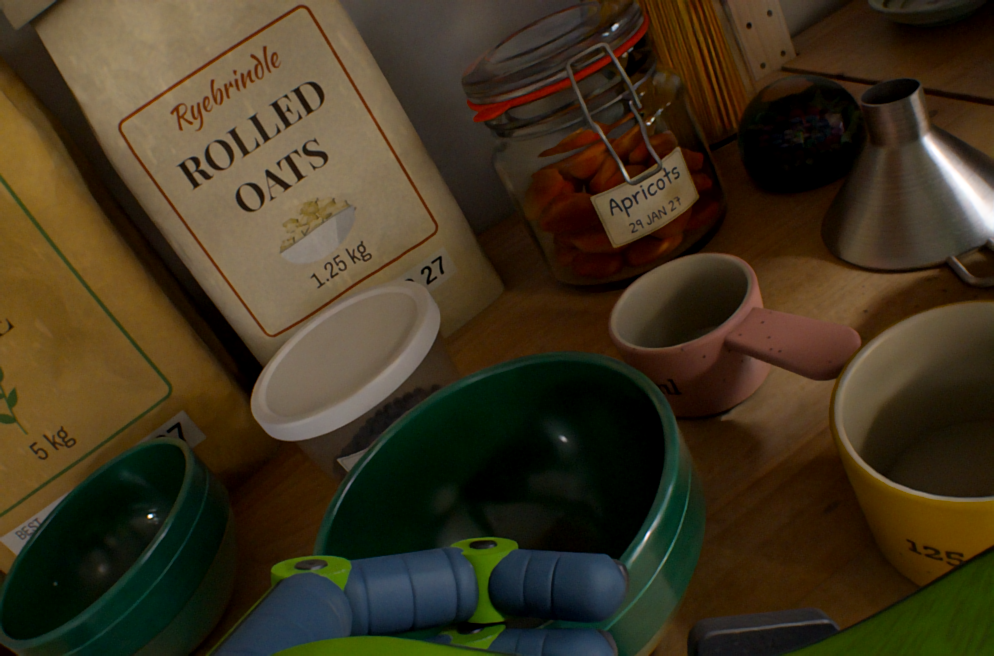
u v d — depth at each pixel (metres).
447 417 0.266
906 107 0.292
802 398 0.278
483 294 0.445
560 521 0.266
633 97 0.334
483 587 0.152
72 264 0.347
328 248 0.402
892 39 0.478
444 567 0.150
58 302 0.348
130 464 0.358
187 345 0.393
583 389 0.252
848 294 0.309
